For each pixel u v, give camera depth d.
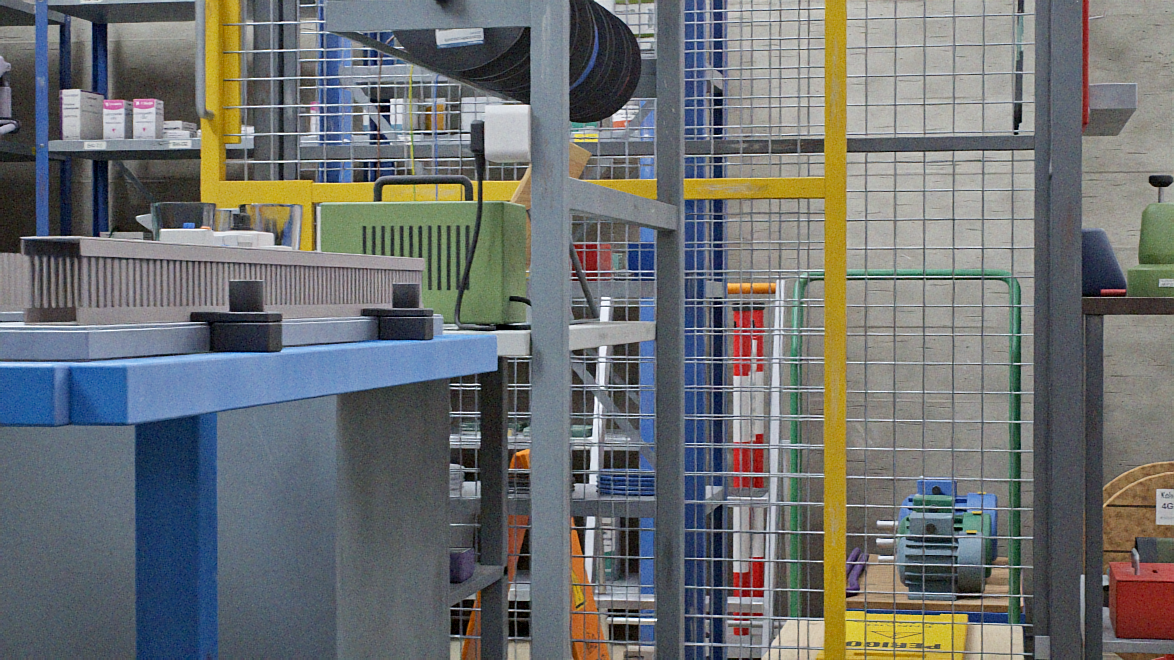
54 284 1.472
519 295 2.676
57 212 6.301
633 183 3.661
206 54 3.811
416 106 5.723
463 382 6.064
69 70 6.188
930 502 5.169
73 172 6.289
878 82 5.819
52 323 1.424
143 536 2.437
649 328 3.415
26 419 1.332
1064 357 3.586
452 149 3.803
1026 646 5.548
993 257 5.765
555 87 2.537
